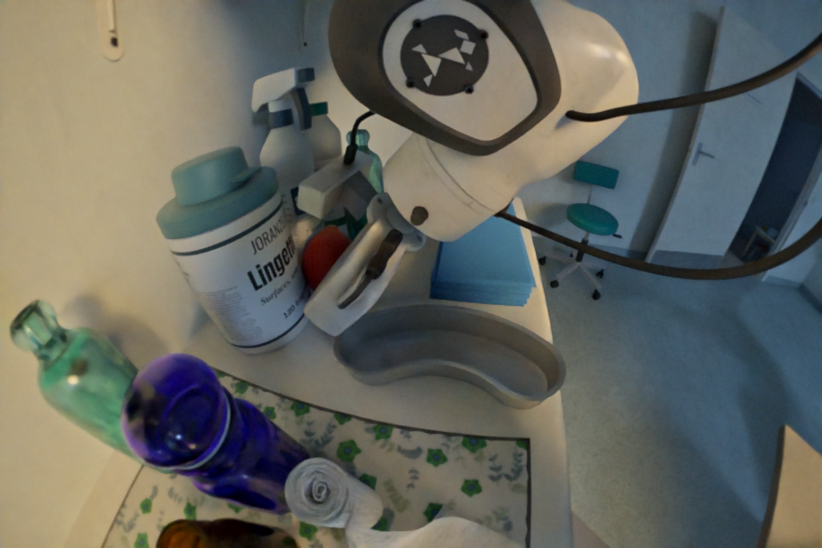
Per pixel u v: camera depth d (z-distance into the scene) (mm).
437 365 217
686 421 925
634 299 1648
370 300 175
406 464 169
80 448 69
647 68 1180
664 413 979
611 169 1494
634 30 1052
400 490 152
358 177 222
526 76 89
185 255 147
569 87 109
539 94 97
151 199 162
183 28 128
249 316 200
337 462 163
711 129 1155
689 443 834
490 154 139
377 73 81
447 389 224
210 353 218
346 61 81
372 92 91
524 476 163
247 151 289
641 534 579
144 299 164
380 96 92
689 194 1458
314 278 263
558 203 1874
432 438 187
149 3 80
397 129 923
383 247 174
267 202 187
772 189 2215
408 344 258
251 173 169
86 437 79
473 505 146
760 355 1173
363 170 238
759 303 1631
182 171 133
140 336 158
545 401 216
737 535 441
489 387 210
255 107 237
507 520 137
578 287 1728
